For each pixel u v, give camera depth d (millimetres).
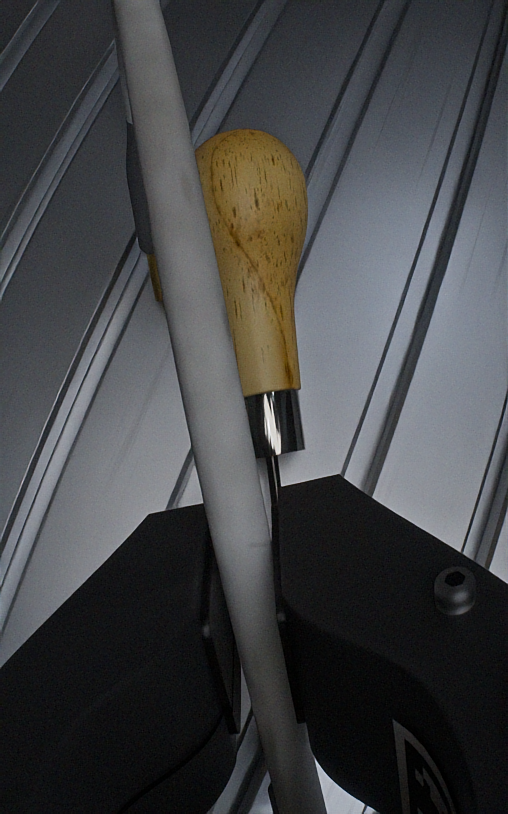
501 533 176
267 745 78
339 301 188
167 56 73
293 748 77
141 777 56
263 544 70
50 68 201
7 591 176
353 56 208
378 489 177
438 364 186
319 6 212
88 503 172
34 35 215
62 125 196
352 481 189
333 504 73
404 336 200
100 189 191
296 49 207
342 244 192
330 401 182
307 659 59
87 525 170
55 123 196
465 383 185
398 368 197
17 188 190
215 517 69
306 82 204
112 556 72
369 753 56
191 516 77
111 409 177
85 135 196
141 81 71
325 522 70
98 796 51
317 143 199
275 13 224
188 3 209
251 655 74
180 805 60
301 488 77
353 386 183
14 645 162
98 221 189
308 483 78
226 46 205
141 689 55
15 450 173
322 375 183
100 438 175
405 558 60
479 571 55
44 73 200
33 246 186
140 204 162
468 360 187
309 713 63
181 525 76
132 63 73
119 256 187
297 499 75
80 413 189
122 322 195
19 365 178
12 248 194
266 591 71
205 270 67
